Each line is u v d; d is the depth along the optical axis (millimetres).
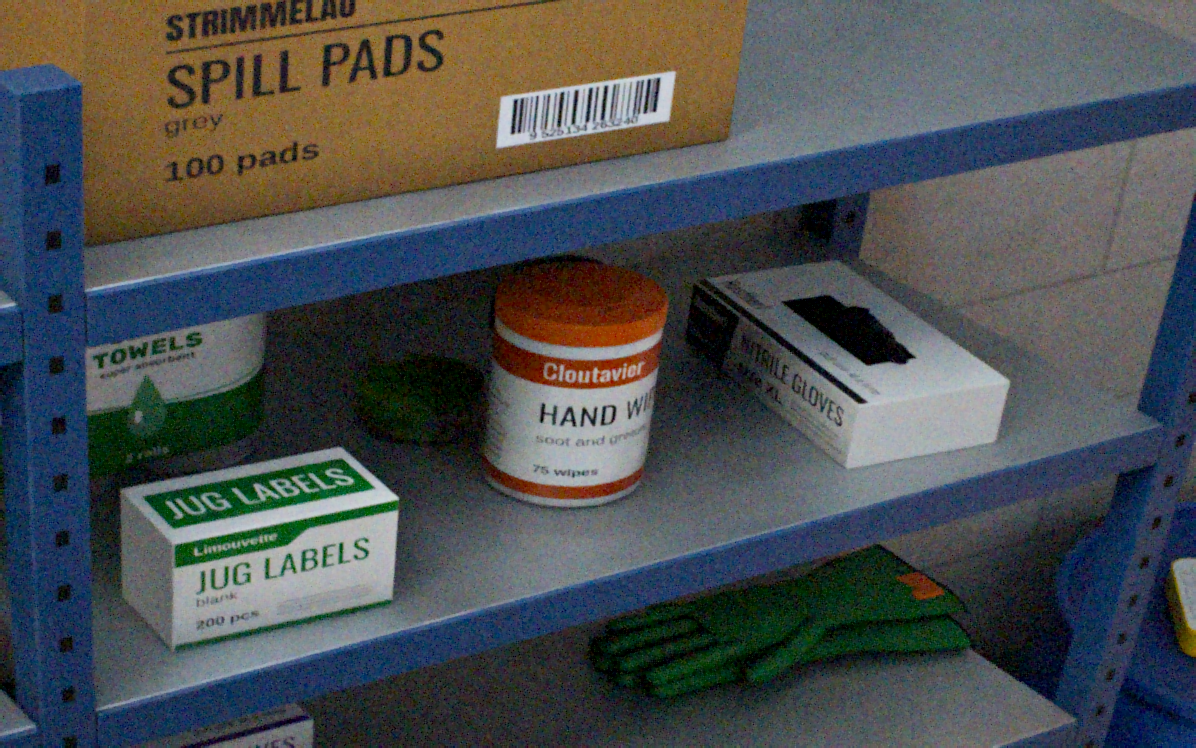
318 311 2254
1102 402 2219
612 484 2008
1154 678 2663
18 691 1741
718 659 2393
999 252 2670
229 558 1788
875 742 2345
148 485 1819
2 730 1723
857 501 2052
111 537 1940
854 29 2007
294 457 1865
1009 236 2664
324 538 1817
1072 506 2995
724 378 2215
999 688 2431
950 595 2508
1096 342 2840
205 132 1591
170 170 1595
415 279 1671
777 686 2413
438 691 2374
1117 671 2374
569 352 1923
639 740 2327
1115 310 2825
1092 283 2778
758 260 2419
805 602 2477
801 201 1810
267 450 2065
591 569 1943
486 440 2020
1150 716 2632
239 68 1575
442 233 1660
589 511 2015
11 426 1599
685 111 1768
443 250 1669
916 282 2631
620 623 2431
